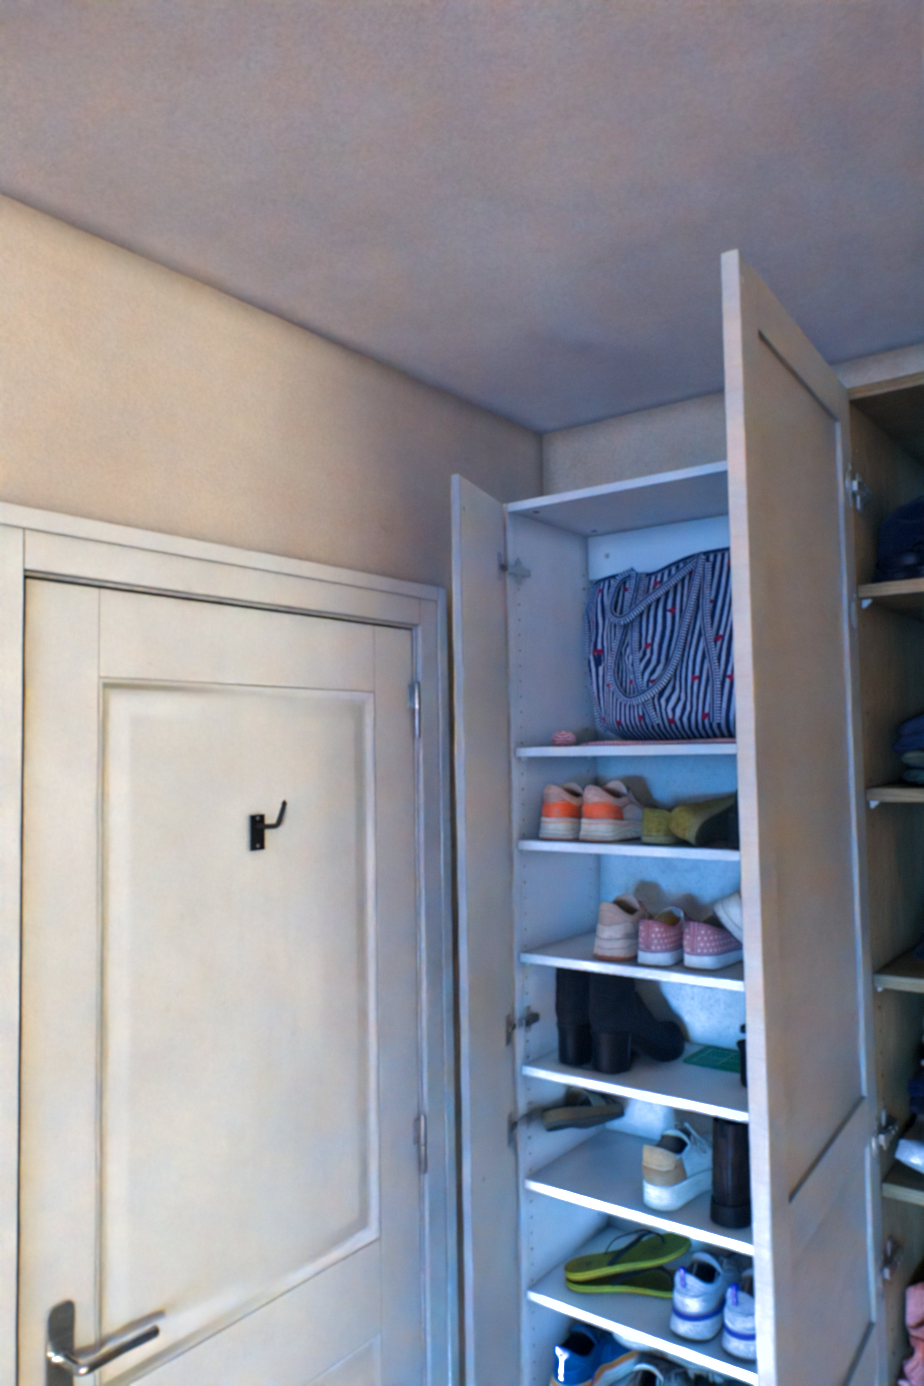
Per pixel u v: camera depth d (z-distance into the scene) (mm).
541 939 2097
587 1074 1951
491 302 1729
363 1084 1866
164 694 1561
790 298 1733
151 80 1148
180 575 1566
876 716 1476
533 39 1092
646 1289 1959
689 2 1042
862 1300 1281
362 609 1896
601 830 1957
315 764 1801
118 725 1489
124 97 1177
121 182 1351
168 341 1584
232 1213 1606
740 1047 1860
